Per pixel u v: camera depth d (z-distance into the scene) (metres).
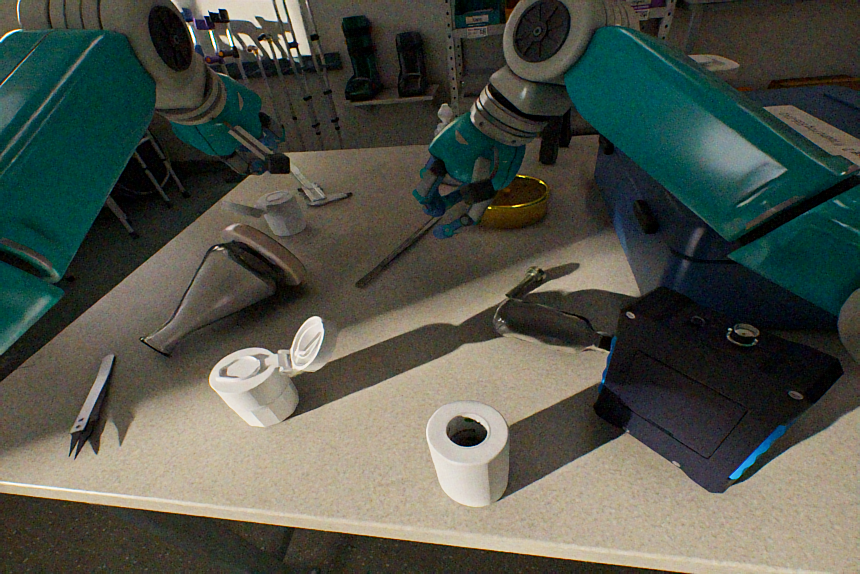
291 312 0.447
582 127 2.503
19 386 0.400
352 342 0.399
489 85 0.345
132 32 0.243
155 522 0.501
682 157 0.244
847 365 0.320
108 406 0.368
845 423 0.284
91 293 1.895
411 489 0.279
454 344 0.383
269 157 0.359
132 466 0.317
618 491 0.264
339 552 0.922
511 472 0.281
